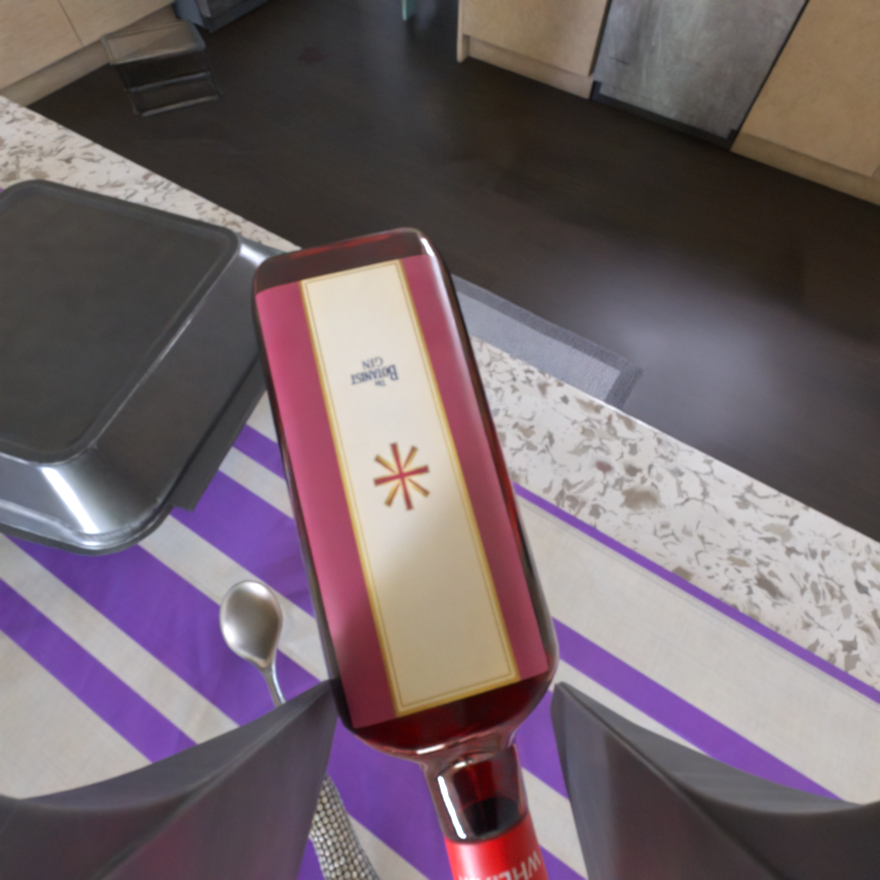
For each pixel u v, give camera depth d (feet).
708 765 0.237
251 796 0.252
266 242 1.355
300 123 6.542
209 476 0.874
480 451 0.391
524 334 5.022
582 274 5.450
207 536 0.977
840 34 5.060
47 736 0.817
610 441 1.107
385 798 0.794
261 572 0.949
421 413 0.395
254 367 0.982
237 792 0.236
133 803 0.170
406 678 0.348
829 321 5.253
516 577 0.370
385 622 0.357
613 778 0.283
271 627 0.891
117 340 0.869
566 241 5.680
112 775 0.796
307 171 6.100
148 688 0.854
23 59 6.101
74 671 0.862
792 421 4.669
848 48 5.104
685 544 1.004
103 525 0.803
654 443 1.108
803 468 4.446
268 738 0.273
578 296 5.301
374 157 6.266
